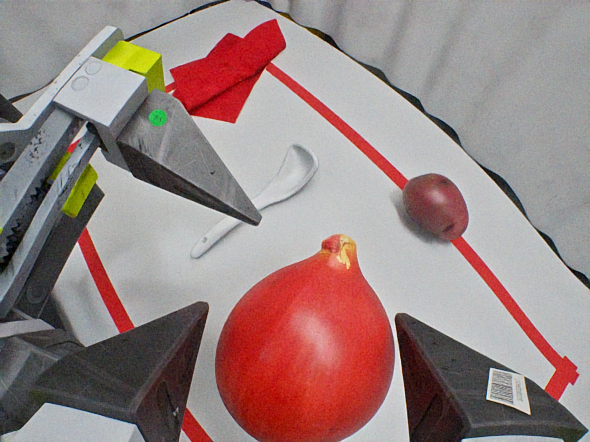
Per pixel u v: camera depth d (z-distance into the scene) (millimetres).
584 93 265
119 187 383
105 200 375
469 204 399
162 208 374
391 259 361
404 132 444
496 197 408
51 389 50
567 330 327
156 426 60
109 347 70
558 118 297
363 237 371
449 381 64
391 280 350
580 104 273
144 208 372
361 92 475
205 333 317
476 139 409
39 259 178
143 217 367
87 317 312
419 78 448
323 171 406
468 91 388
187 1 552
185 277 340
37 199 88
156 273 340
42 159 84
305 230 371
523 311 337
